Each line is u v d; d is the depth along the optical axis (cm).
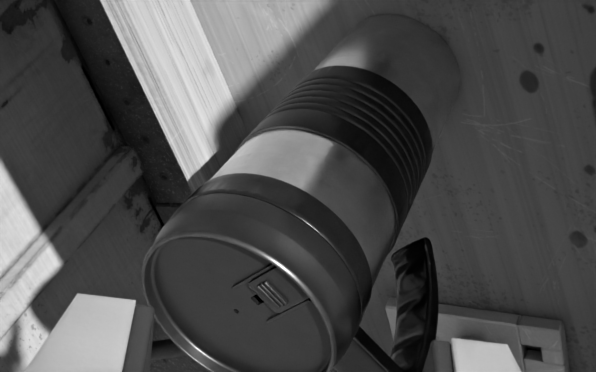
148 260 46.9
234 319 47.8
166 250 46.8
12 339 162.5
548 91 56.5
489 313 67.6
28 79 165.8
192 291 47.8
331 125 49.5
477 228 64.3
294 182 46.5
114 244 181.0
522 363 68.2
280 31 61.5
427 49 55.9
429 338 51.4
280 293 45.0
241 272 45.6
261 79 64.3
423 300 52.6
